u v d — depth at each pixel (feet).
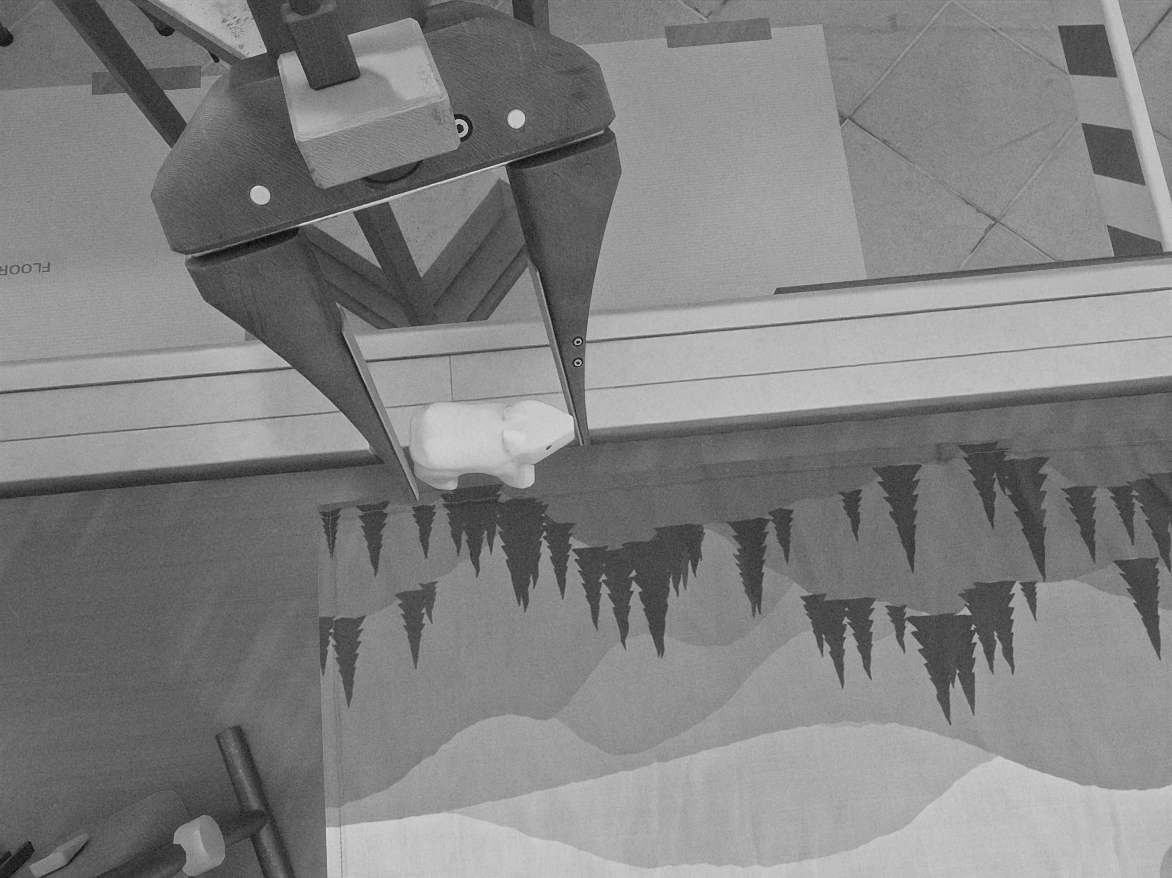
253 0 0.821
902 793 1.939
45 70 5.627
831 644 2.015
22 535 2.081
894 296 2.150
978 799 1.937
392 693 1.991
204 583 2.053
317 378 1.050
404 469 1.170
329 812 1.932
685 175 5.439
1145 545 2.068
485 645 2.015
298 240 0.959
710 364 2.120
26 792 1.947
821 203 5.392
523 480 1.287
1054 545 2.068
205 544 2.075
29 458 2.067
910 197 5.411
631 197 5.405
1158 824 1.925
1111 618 2.028
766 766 1.952
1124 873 1.902
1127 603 2.036
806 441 2.131
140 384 2.110
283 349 1.017
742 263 5.299
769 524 2.081
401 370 2.117
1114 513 2.086
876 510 2.088
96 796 1.944
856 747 1.962
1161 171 4.205
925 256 5.318
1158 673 2.000
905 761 1.955
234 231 0.905
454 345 2.122
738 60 5.631
